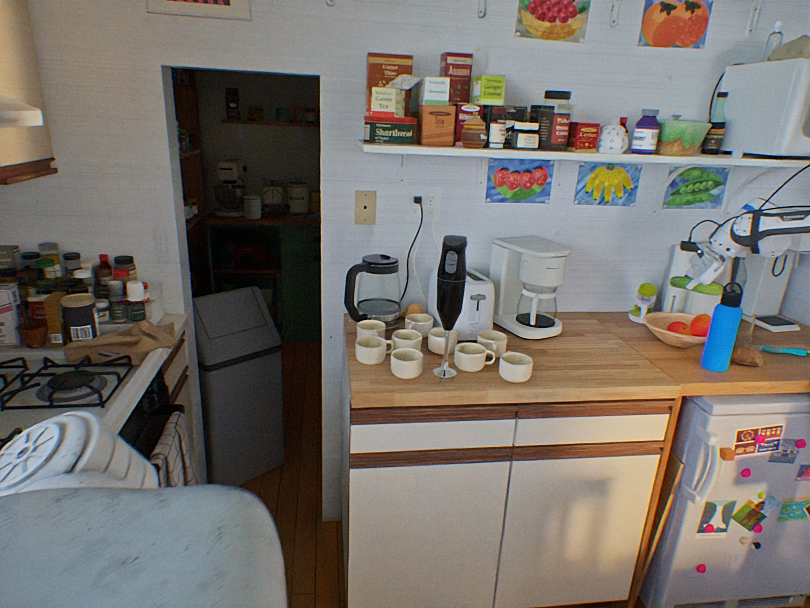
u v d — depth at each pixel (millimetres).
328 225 1860
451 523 1617
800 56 1623
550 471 1606
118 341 1574
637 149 1646
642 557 1766
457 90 1682
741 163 1678
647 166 1953
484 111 1630
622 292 2107
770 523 1769
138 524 317
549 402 1533
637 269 2083
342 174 1810
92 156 1687
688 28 1814
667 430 1612
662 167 1959
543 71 1794
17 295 1588
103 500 340
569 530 1691
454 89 1679
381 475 1526
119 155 1697
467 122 1546
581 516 1680
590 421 1567
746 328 2015
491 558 1684
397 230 1900
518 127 1571
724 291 1614
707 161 1660
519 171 1890
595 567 1758
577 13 1749
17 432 1146
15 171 1484
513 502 1624
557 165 1901
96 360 1505
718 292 1680
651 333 1921
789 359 1761
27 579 277
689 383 1563
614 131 1614
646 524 1722
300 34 1657
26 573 281
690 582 1807
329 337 1995
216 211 3606
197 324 2191
